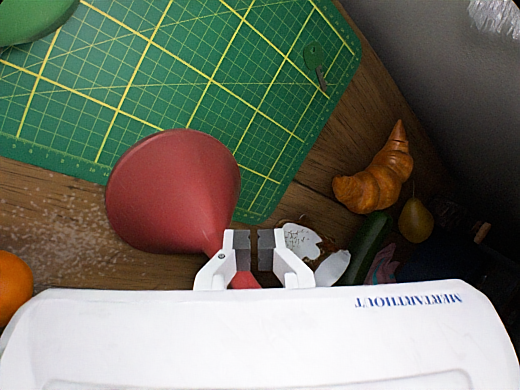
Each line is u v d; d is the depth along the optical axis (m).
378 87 0.314
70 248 0.208
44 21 0.087
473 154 0.429
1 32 0.078
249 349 0.092
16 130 0.151
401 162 0.344
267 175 0.280
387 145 0.361
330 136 0.309
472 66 0.232
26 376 0.079
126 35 0.161
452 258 1.020
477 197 0.669
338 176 0.331
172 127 0.206
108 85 0.169
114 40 0.159
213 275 0.128
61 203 0.190
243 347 0.093
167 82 0.189
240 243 0.145
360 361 0.088
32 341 0.090
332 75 0.265
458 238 1.105
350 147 0.337
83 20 0.145
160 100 0.192
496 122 0.294
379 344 0.092
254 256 0.336
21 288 0.162
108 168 0.194
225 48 0.199
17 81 0.140
